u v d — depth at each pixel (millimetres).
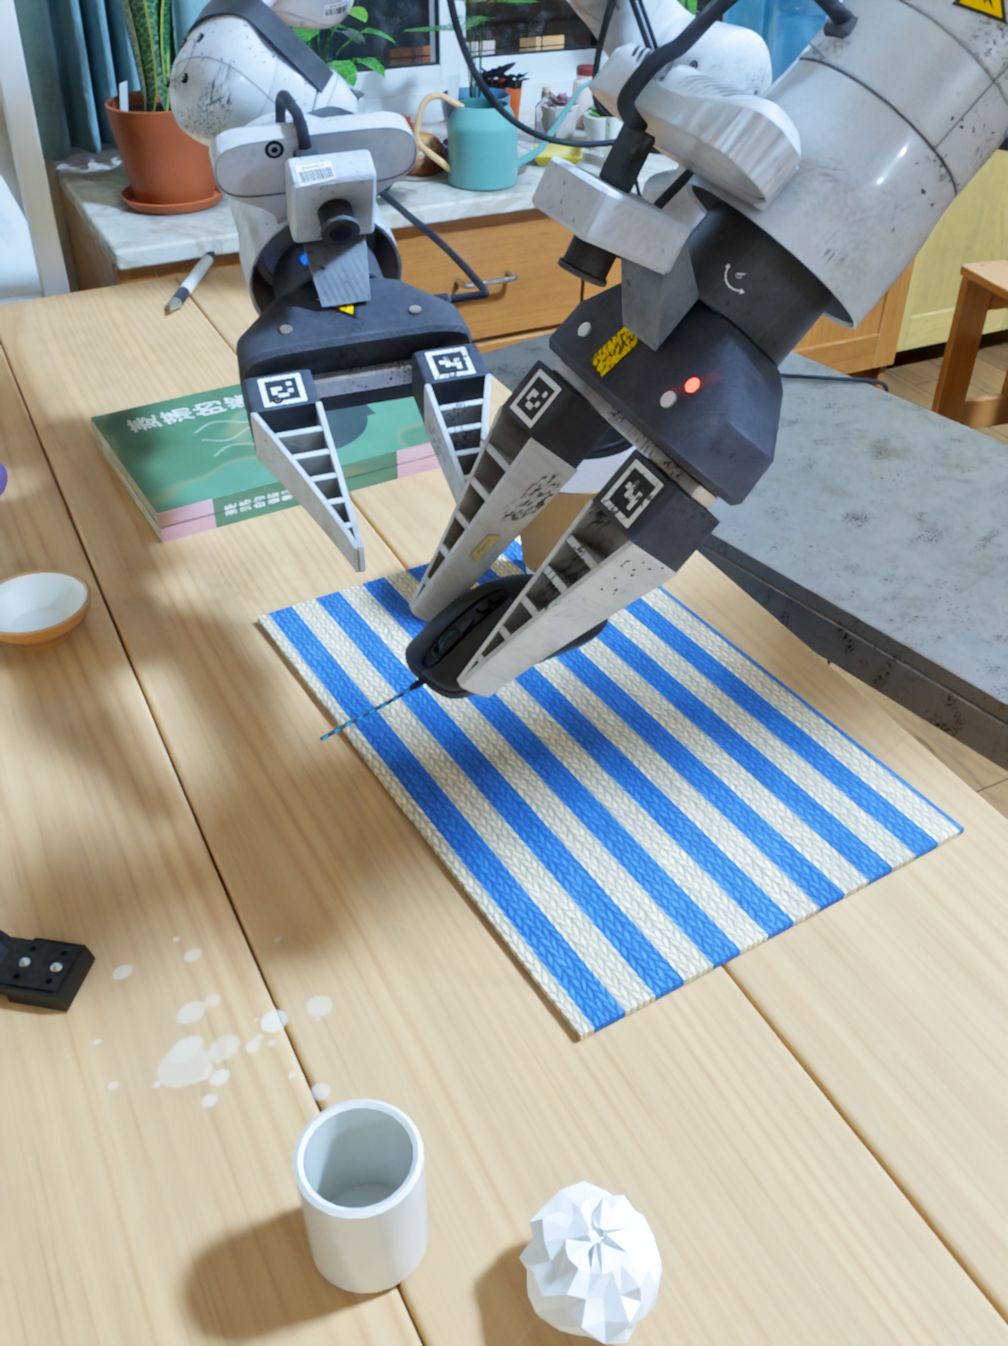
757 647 624
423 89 2332
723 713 575
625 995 445
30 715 572
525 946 462
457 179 1938
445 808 522
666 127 346
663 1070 424
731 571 962
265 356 509
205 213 1834
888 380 2697
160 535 696
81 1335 347
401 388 545
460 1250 371
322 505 473
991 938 472
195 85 620
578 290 2116
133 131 1742
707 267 382
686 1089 418
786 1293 361
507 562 678
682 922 473
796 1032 437
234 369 891
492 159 1905
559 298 2108
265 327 517
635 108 351
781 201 361
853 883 490
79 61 1898
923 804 527
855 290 375
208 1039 431
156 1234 373
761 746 557
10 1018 436
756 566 934
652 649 615
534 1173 392
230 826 516
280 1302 357
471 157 1903
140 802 527
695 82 338
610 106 381
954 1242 374
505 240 1995
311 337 514
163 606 646
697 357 378
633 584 397
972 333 2038
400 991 449
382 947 466
